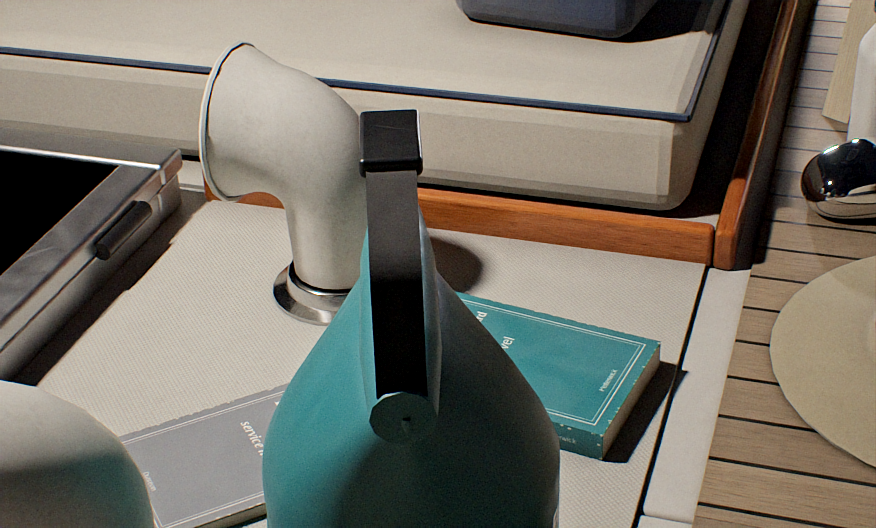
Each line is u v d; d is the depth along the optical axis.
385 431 0.687
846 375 1.083
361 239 1.172
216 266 1.278
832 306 1.170
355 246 1.173
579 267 1.256
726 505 0.978
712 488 0.994
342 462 0.720
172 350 1.164
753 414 1.065
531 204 1.287
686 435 1.054
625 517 0.971
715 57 1.404
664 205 1.316
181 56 1.406
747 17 1.755
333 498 0.732
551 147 1.314
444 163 1.358
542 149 1.318
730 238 1.234
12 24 1.485
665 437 1.053
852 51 1.472
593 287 1.227
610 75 1.322
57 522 0.777
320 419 0.745
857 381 1.075
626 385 1.062
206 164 1.133
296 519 0.759
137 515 0.819
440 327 0.743
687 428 1.061
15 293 1.143
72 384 1.127
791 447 1.030
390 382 0.675
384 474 0.712
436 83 1.332
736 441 1.038
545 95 1.303
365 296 0.749
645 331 1.166
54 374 1.140
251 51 1.163
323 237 1.164
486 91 1.317
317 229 1.161
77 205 1.270
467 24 1.444
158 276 1.266
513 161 1.334
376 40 1.415
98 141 1.381
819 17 1.747
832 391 1.071
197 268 1.276
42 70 1.447
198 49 1.410
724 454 1.026
